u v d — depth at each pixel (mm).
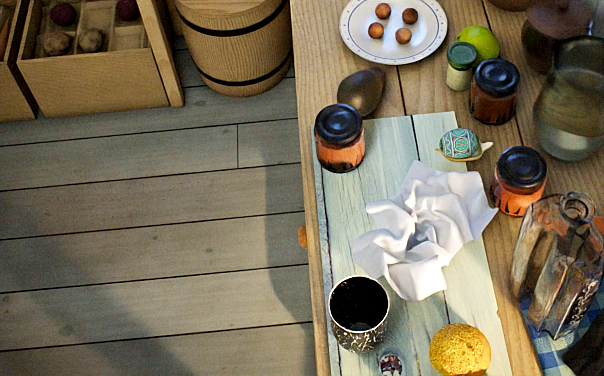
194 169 2143
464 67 1208
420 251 1044
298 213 2049
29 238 2025
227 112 2260
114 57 2098
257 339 1843
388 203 1068
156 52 2092
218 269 1957
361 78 1188
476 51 1216
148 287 1932
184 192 2099
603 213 1114
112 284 1939
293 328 1857
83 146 2201
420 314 1027
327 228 1110
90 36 2145
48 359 1825
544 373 974
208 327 1864
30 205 2087
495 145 1192
